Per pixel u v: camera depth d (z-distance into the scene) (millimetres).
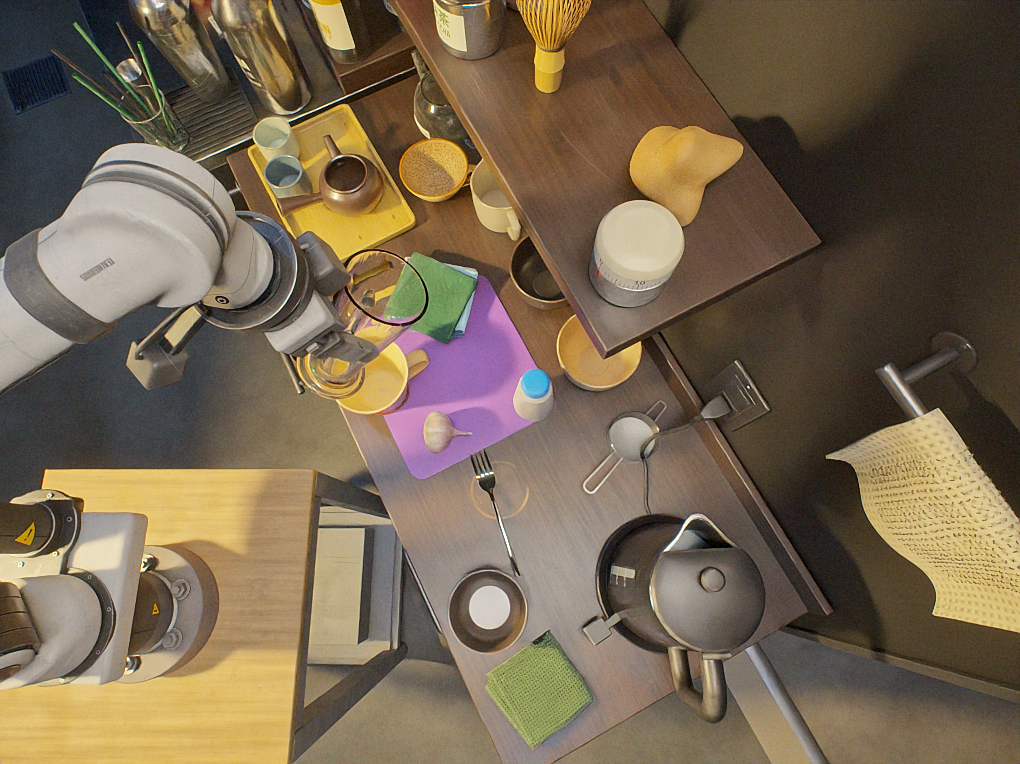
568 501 857
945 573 436
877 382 495
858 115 392
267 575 827
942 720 1528
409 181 961
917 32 332
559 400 897
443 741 1532
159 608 739
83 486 864
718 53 486
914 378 399
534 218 486
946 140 345
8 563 650
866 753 1511
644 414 857
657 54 528
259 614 813
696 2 482
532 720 771
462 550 841
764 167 496
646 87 519
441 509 856
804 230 479
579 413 891
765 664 1568
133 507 855
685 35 513
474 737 1534
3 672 526
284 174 977
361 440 885
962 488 378
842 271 472
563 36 481
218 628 809
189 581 782
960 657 566
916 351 440
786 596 818
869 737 1520
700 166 433
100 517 670
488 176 958
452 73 526
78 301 252
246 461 1736
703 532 685
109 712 783
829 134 421
